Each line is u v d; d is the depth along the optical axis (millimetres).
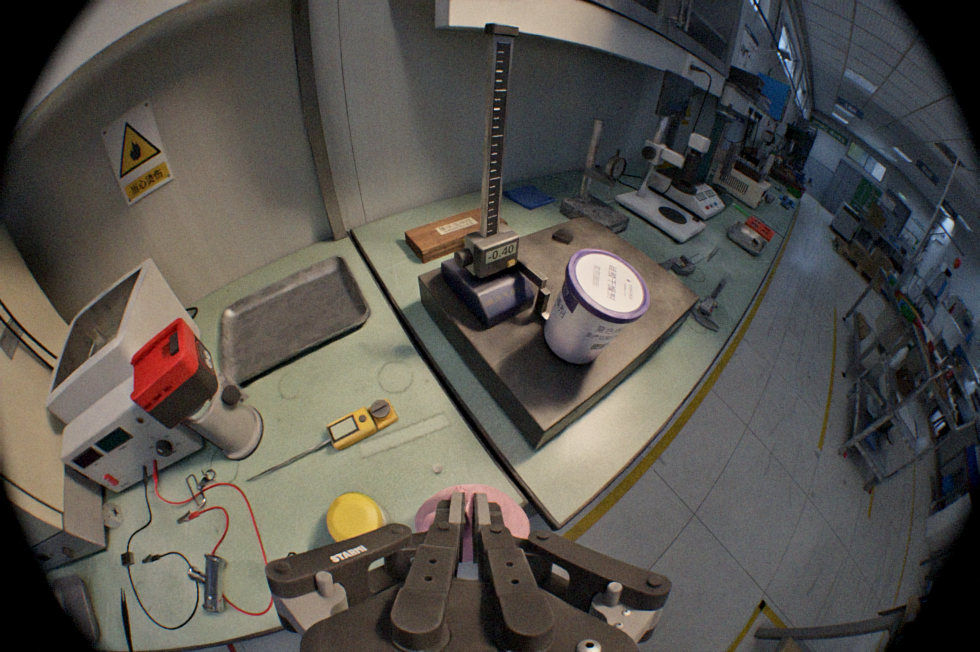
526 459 361
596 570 76
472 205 773
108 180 219
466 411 405
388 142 606
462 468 350
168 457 256
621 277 315
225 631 145
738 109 951
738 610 594
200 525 232
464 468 350
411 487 328
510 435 382
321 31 347
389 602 58
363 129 549
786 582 604
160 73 191
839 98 1858
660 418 401
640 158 1219
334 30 360
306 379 412
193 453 297
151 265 291
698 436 1155
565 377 361
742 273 679
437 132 658
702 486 997
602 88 822
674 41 490
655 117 1075
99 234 249
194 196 391
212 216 444
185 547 202
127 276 266
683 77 546
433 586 63
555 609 60
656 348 468
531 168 913
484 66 590
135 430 199
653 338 408
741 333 1599
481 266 369
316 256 610
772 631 421
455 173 772
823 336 1642
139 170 266
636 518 935
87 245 231
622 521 932
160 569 159
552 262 508
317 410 382
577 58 691
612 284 305
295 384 404
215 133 350
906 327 776
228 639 139
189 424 236
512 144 808
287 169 502
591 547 872
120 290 262
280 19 282
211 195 418
